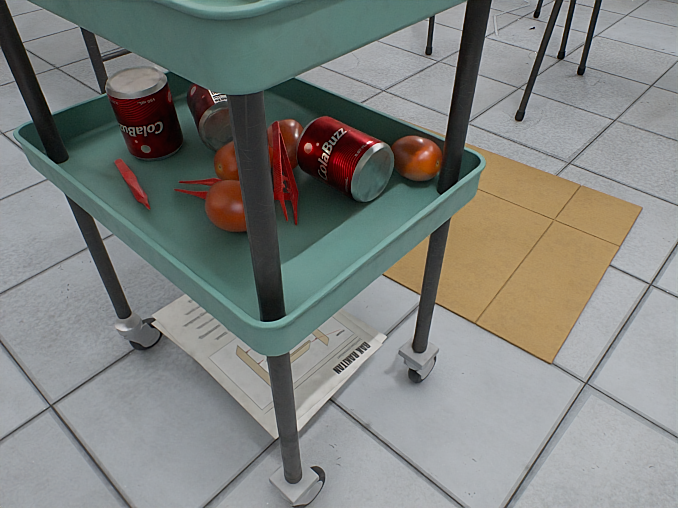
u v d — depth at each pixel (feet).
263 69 0.867
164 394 2.719
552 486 2.378
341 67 5.714
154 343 2.920
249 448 2.505
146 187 1.928
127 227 1.554
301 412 2.288
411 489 2.365
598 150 4.486
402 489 2.365
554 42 6.265
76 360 2.873
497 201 3.917
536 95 5.241
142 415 2.630
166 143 2.020
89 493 2.346
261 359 2.492
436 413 2.645
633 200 3.965
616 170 4.262
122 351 2.918
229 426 2.588
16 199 3.942
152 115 1.918
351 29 0.982
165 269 1.541
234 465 2.443
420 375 2.679
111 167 2.024
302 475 2.099
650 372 2.831
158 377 2.795
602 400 2.704
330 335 2.600
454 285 3.277
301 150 1.843
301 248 1.686
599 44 6.225
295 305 1.506
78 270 3.388
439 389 2.748
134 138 1.973
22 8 7.073
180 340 2.573
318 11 0.899
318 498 2.334
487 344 2.964
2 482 2.381
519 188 4.040
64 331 3.020
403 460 2.463
